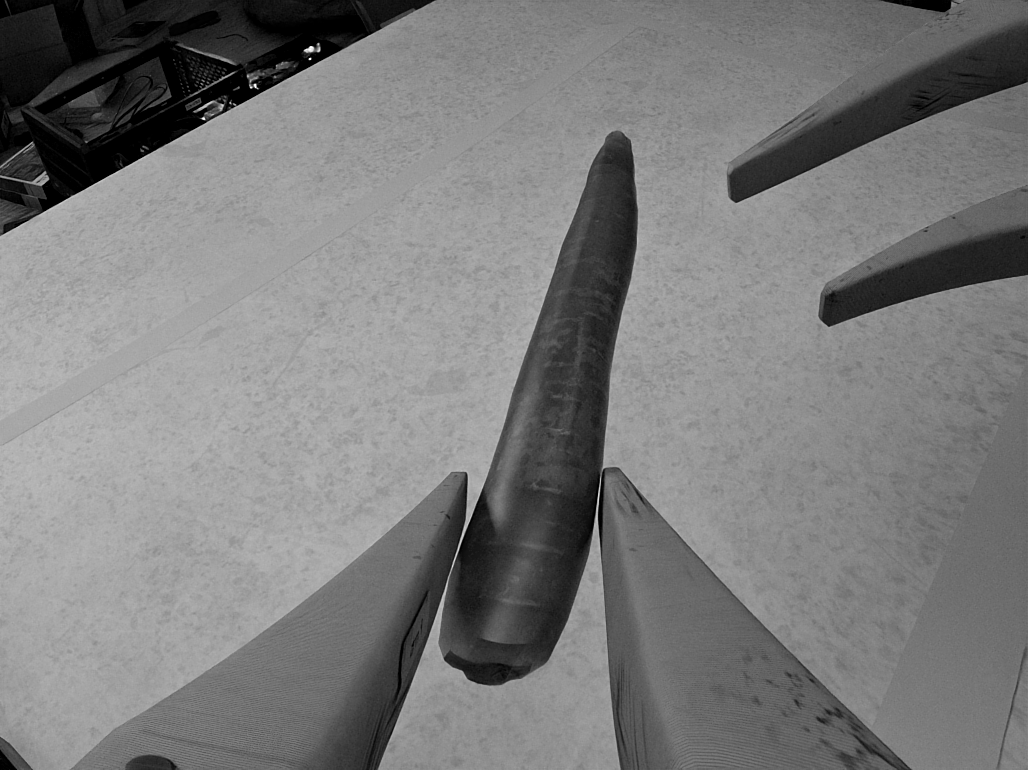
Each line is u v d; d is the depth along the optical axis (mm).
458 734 293
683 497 368
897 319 401
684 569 86
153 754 55
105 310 659
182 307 639
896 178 508
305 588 397
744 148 611
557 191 640
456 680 321
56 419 560
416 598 97
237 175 792
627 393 447
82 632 397
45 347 635
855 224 486
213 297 640
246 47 1948
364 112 836
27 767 304
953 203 464
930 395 350
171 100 1340
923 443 329
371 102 851
